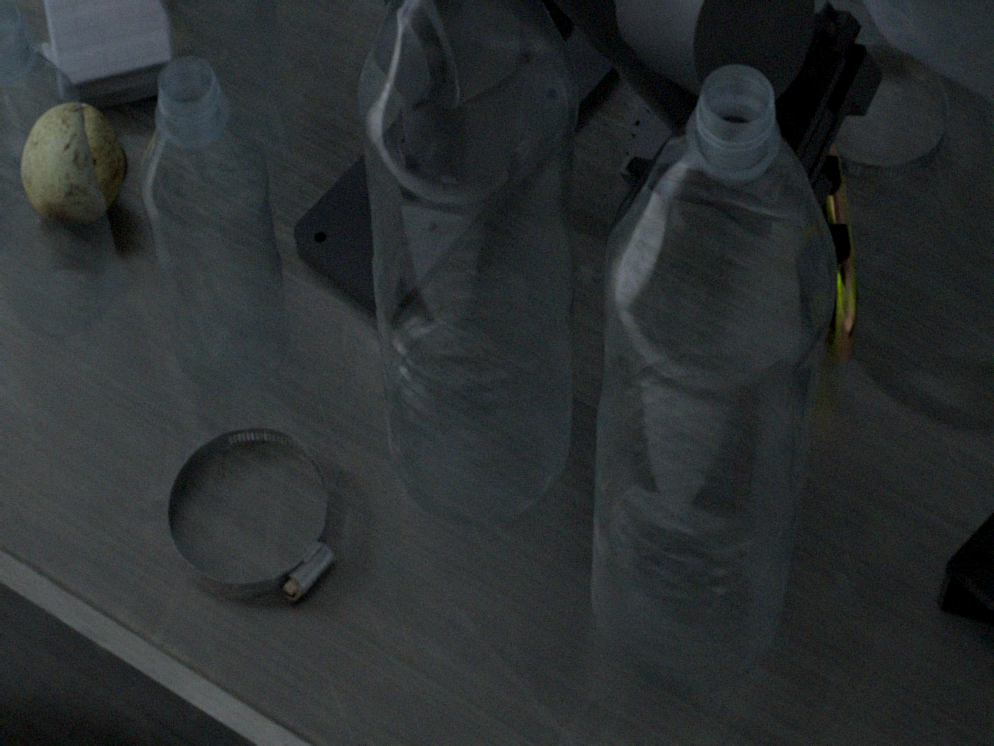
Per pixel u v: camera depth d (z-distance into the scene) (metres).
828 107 0.891
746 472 1.001
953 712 0.933
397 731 0.931
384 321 1.049
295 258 1.071
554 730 0.930
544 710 0.935
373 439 1.012
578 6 0.841
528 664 0.948
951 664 0.946
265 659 0.950
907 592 0.966
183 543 0.982
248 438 1.013
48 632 1.610
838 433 1.012
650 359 1.036
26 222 1.084
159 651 0.956
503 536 0.983
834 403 1.021
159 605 0.965
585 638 0.954
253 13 1.161
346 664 0.948
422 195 1.078
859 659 0.948
